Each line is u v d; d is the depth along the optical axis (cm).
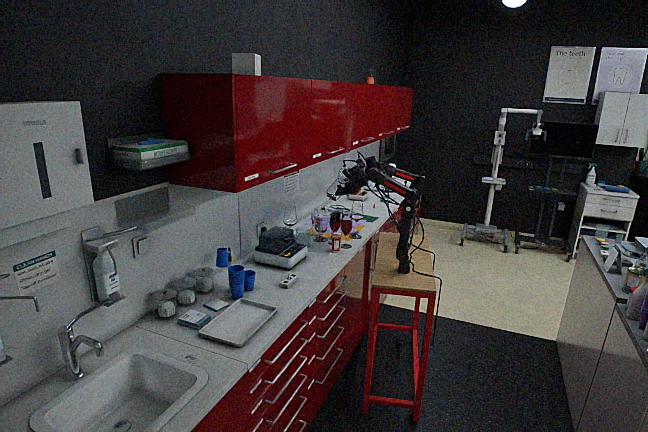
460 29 482.2
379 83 425.7
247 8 196.2
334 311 220.6
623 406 160.5
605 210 430.8
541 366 276.5
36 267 117.9
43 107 101.7
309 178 293.3
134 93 142.7
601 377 192.5
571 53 443.2
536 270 431.2
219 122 146.8
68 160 110.5
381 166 236.2
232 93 141.4
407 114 417.3
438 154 534.2
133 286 154.6
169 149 143.9
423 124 531.0
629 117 417.6
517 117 484.8
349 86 248.0
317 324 198.4
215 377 128.9
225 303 172.3
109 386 129.9
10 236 106.6
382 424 225.5
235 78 141.6
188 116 151.5
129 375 137.3
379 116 320.1
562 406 239.7
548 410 236.6
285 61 238.3
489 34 471.5
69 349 121.6
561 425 225.3
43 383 122.3
